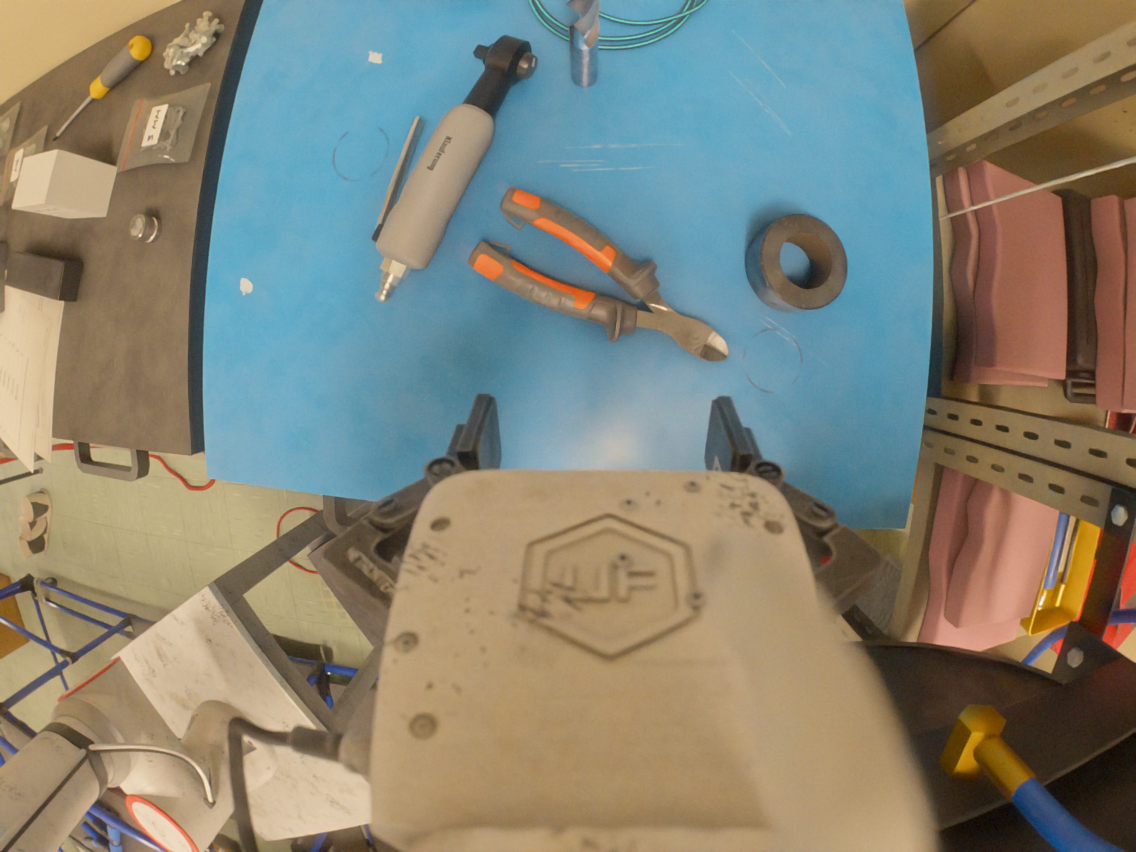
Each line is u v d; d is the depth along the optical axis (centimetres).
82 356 42.8
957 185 43.1
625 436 39.0
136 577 156.5
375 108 35.9
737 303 37.3
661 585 11.1
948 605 47.7
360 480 40.2
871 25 33.0
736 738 8.0
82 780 27.0
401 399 39.1
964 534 47.5
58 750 26.7
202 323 44.2
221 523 150.7
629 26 34.3
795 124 35.0
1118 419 47.5
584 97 35.4
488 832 6.2
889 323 37.0
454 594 11.0
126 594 158.2
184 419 43.2
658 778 7.4
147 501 151.3
